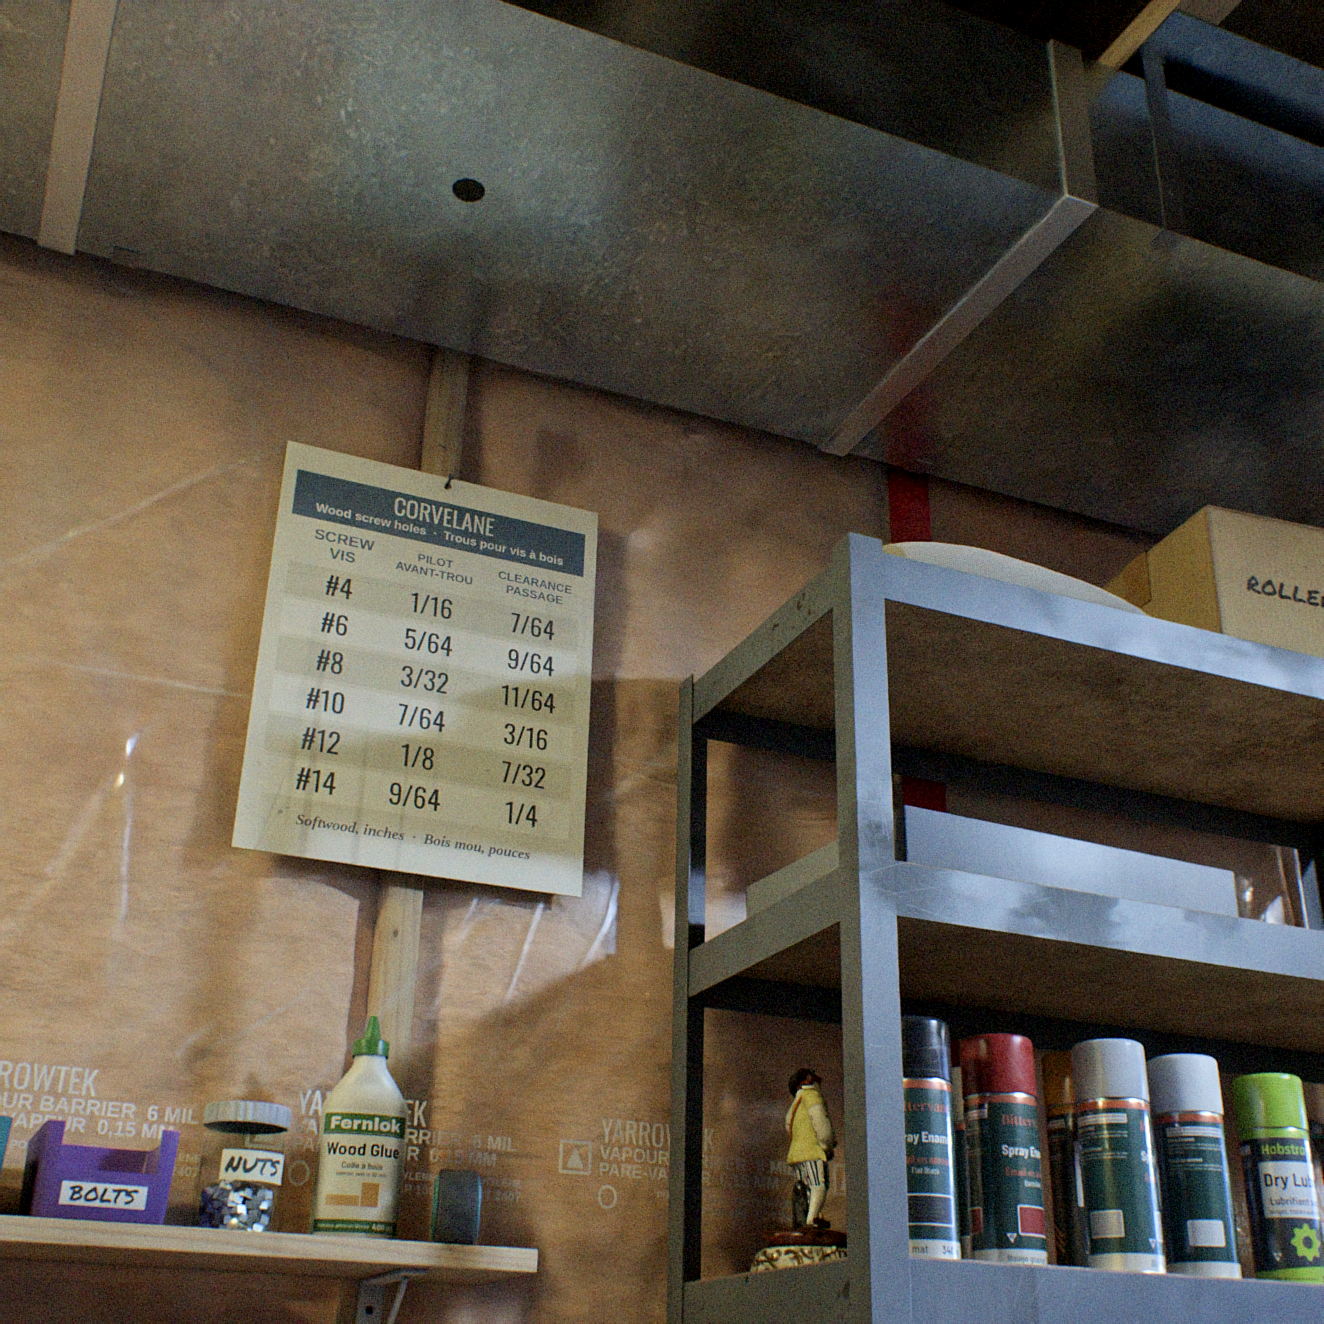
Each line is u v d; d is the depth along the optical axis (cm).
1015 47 169.4
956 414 199.1
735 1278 146.2
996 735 190.5
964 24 167.5
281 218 169.2
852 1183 130.5
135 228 171.3
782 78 153.5
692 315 182.3
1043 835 153.8
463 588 180.0
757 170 161.2
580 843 173.7
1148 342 185.0
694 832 178.5
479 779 171.9
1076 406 196.8
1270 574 182.6
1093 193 164.7
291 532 174.2
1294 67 178.0
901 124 157.7
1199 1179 148.4
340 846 163.0
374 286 179.1
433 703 173.1
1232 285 175.7
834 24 159.2
